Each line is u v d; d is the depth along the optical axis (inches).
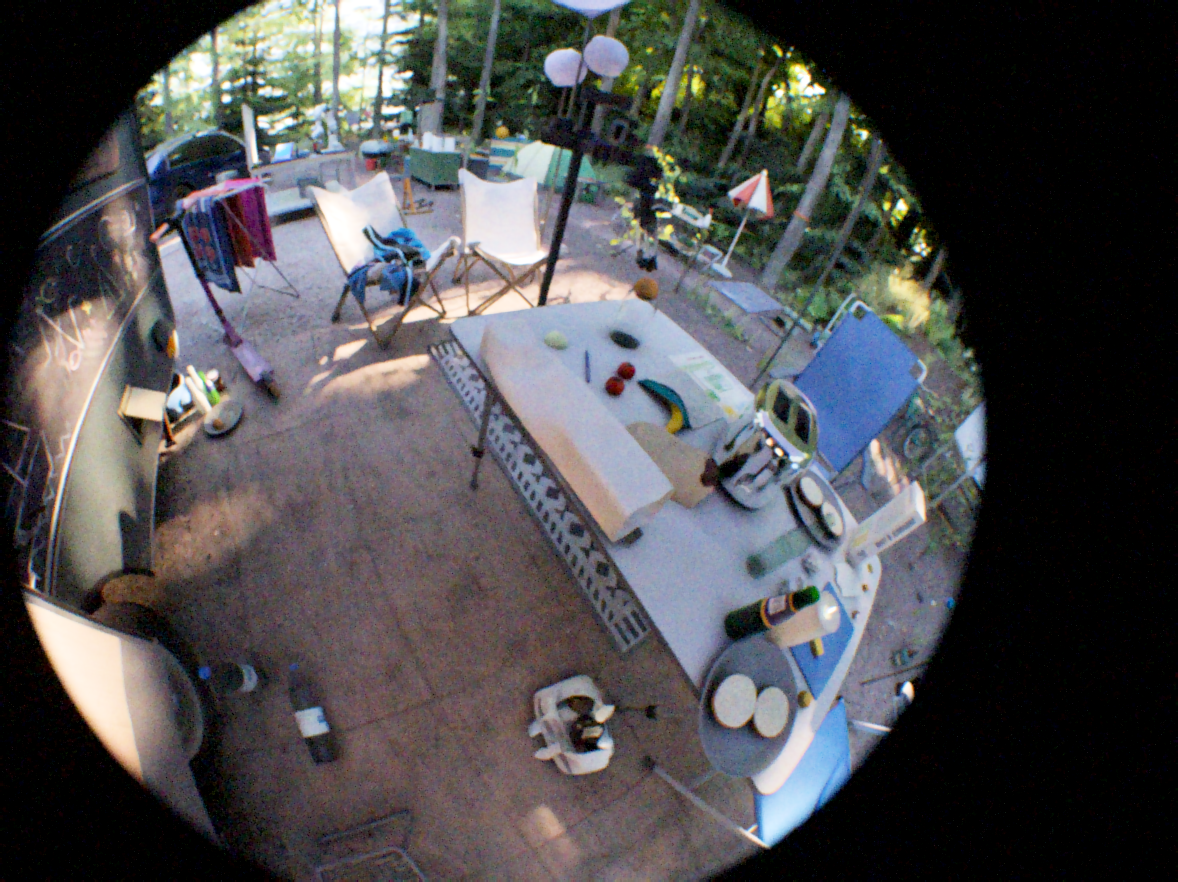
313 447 54.34
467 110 442.15
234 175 108.44
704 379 35.70
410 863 15.41
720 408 32.63
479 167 180.78
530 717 33.53
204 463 48.29
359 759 27.20
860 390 40.69
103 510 19.61
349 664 34.85
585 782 27.81
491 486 54.60
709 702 14.48
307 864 15.42
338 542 44.97
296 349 69.79
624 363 32.21
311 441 55.06
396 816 22.71
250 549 41.32
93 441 20.16
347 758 26.98
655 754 30.03
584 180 202.82
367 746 28.52
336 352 70.32
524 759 29.86
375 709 31.79
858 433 41.39
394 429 59.15
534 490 54.94
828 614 13.61
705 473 22.82
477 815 24.42
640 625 42.27
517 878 18.19
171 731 13.21
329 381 64.55
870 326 37.16
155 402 31.31
